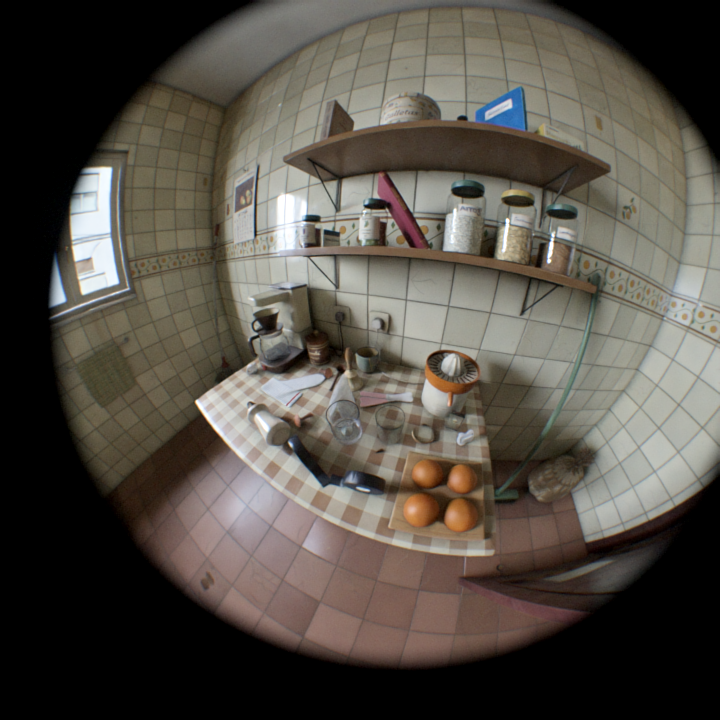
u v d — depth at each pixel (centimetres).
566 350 47.3
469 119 28.8
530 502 49.7
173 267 51.1
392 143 27.3
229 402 34.7
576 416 55.4
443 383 38.0
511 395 60.6
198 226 60.9
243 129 39.1
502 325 51.5
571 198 29.9
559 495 40.3
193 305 70.9
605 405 48.3
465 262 30.0
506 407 63.7
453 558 30.8
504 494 53.5
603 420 49.3
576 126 17.5
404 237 44.9
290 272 65.5
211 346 88.1
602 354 42.4
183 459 36.2
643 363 33.9
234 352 110.9
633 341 35.1
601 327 39.8
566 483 40.0
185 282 62.1
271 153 44.7
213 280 75.3
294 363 58.9
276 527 33.6
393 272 54.5
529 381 56.0
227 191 57.5
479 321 53.3
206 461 45.5
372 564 28.5
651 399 24.5
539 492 48.8
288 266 64.6
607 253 31.0
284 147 42.9
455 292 51.9
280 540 28.3
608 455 35.8
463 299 52.0
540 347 50.1
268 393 42.5
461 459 31.5
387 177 27.2
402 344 64.2
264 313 53.3
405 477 26.6
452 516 17.4
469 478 23.8
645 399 27.8
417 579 22.4
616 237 27.6
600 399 48.3
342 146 27.5
